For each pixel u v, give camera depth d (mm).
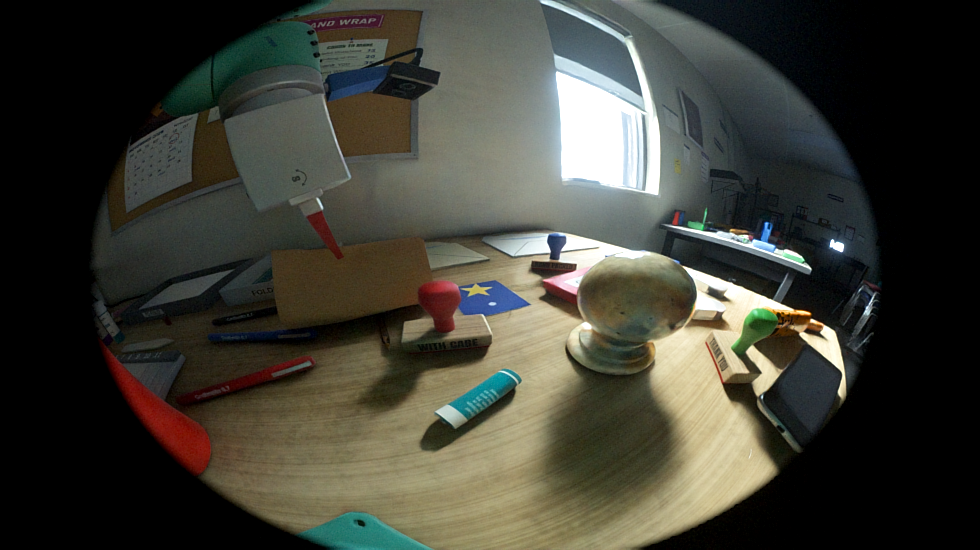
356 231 426
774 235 1026
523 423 87
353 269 163
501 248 388
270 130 65
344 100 260
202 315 150
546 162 527
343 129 298
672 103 601
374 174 385
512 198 541
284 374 99
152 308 100
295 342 140
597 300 104
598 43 347
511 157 483
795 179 1338
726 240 612
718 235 673
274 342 135
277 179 85
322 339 149
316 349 136
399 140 358
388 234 460
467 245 428
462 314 193
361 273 164
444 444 74
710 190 1162
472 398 92
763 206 1335
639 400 90
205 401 53
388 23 139
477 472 58
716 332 116
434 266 303
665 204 882
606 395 99
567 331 164
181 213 199
